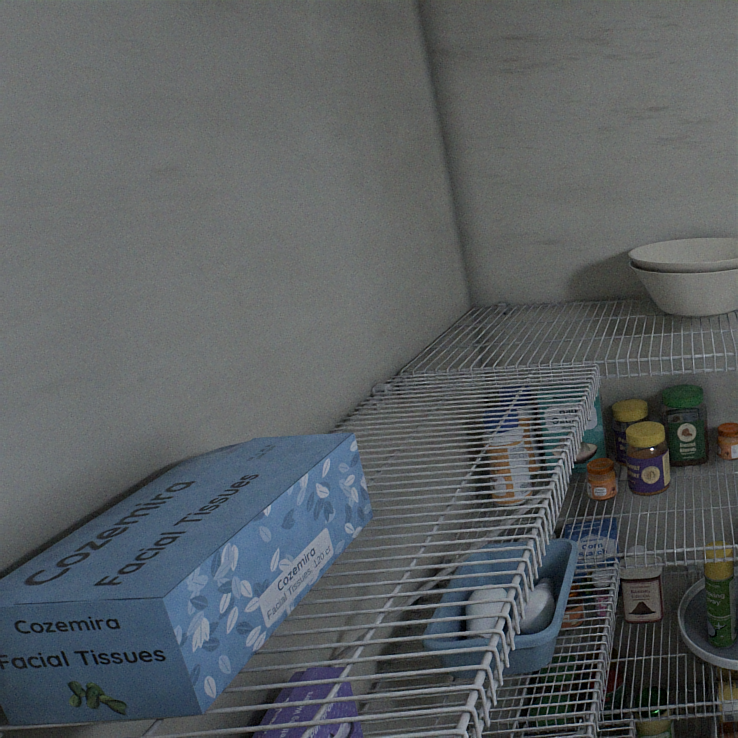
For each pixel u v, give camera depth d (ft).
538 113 4.263
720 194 4.472
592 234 4.506
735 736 4.821
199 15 2.203
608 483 4.251
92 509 1.710
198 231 2.126
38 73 1.643
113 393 1.789
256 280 2.381
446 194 4.259
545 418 4.507
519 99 4.233
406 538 3.410
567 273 4.576
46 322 1.621
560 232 4.491
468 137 4.284
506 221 4.451
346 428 2.739
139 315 1.886
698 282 3.758
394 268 3.454
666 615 5.462
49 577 1.402
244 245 2.332
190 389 2.050
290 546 1.707
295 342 2.580
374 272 3.238
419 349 3.692
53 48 1.687
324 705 1.428
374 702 3.026
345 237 2.995
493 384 3.420
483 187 4.379
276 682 2.371
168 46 2.062
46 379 1.613
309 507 1.784
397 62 3.679
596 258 4.556
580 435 2.745
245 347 2.302
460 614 3.197
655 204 4.469
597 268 4.577
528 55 4.162
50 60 1.677
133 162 1.902
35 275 1.602
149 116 1.970
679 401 4.518
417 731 3.439
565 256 4.540
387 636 3.169
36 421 1.582
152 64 1.995
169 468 1.955
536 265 4.548
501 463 4.193
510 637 1.664
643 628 5.487
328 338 2.806
